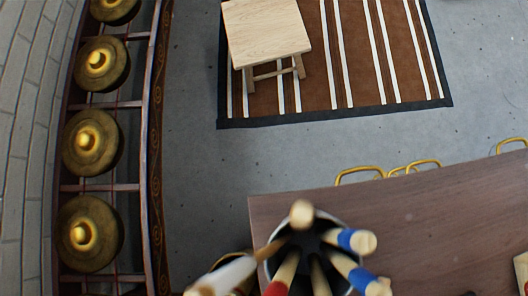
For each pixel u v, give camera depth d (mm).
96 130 642
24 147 568
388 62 1585
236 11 1140
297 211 125
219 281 122
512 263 557
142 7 1359
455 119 1558
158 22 869
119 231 578
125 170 1061
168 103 1227
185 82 1285
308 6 1599
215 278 122
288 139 1315
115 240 560
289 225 492
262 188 1203
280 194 513
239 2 1158
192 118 1234
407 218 551
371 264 501
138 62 1253
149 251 619
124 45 757
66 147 600
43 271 533
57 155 626
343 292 339
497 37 1856
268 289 252
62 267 534
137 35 834
